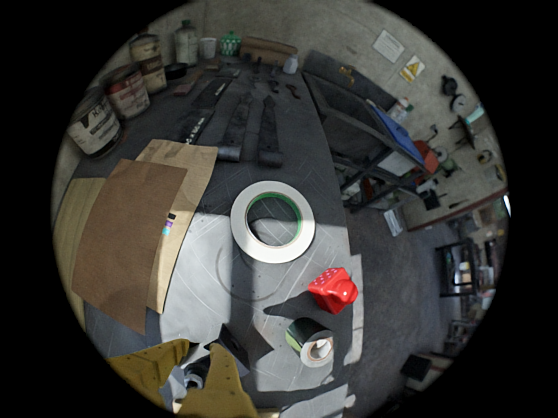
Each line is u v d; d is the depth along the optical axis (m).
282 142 0.265
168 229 0.151
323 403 0.100
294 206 0.208
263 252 0.167
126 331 0.081
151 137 0.188
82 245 0.086
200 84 0.289
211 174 0.198
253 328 0.139
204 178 0.188
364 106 0.680
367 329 1.006
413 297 1.316
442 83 0.402
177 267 0.141
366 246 1.356
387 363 0.867
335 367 0.135
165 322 0.109
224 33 0.390
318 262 0.195
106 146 0.135
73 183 0.098
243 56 0.409
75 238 0.083
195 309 0.129
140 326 0.092
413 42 0.265
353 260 1.247
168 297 0.123
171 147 0.185
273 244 0.187
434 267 1.730
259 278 0.166
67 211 0.082
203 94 0.263
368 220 1.501
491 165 0.476
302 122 0.317
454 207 1.015
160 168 0.171
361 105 0.703
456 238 2.940
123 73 0.096
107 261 0.102
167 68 0.260
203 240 0.163
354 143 0.626
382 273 1.295
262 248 0.168
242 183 0.207
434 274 1.665
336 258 0.205
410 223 1.689
